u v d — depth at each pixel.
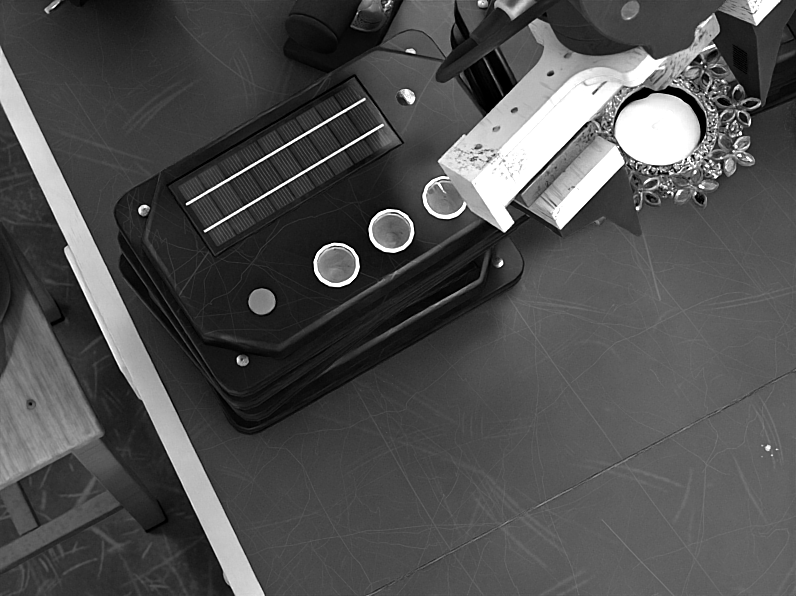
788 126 0.846
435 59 0.711
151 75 0.841
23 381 1.083
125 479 1.260
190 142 0.827
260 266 0.673
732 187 0.831
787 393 0.791
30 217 1.606
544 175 0.535
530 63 0.749
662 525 0.764
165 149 0.825
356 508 0.761
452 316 0.782
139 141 0.826
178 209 0.680
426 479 0.767
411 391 0.783
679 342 0.799
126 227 0.690
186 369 0.782
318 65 0.839
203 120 0.832
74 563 1.481
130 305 0.793
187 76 0.841
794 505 0.770
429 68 0.709
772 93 0.799
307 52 0.838
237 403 0.698
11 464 1.062
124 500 1.324
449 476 0.768
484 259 0.779
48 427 1.072
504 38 0.486
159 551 1.488
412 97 0.704
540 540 0.759
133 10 0.854
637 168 0.594
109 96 0.835
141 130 0.829
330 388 0.769
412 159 0.694
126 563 1.483
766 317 0.805
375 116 0.700
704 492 0.771
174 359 0.784
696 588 0.754
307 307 0.668
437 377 0.786
